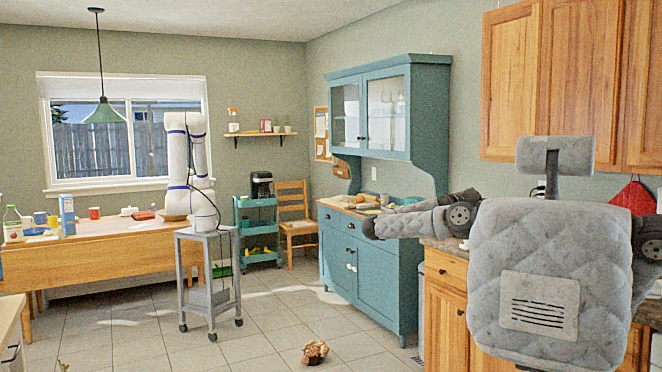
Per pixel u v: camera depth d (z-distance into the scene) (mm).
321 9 3700
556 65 1995
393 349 3111
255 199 4890
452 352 2299
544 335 1177
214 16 3860
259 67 4962
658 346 1418
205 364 2967
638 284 1248
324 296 4097
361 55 4090
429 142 3048
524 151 1325
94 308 3931
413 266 3066
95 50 4268
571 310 1135
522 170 1351
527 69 2132
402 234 1543
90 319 3706
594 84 1847
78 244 3281
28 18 3795
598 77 1830
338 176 4656
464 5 2904
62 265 3251
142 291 4316
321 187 5080
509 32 2209
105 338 3364
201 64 4695
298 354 3070
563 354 1155
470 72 2901
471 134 2934
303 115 5245
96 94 4326
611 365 1138
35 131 4130
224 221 4976
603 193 2178
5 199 4086
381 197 3737
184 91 4675
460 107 3006
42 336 3418
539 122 2086
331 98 3971
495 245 1232
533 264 1177
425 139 3031
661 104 1631
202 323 3585
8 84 4006
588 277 1116
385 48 3740
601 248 1109
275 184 5091
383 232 1575
